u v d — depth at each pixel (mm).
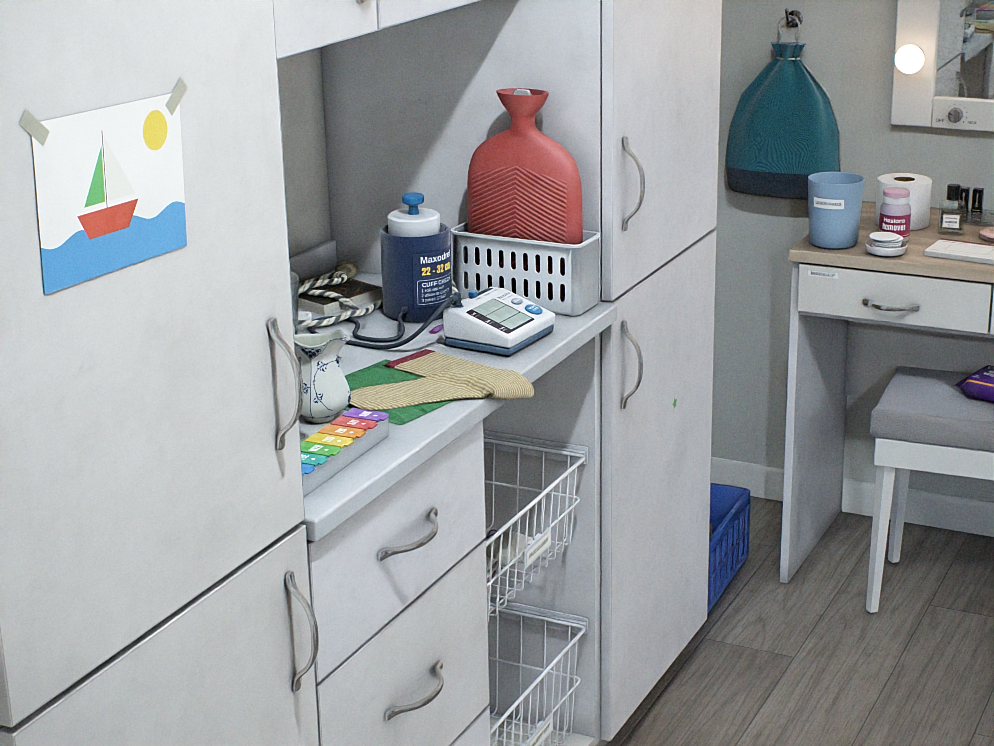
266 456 1917
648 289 2929
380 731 2253
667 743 3205
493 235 2746
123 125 1615
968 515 4023
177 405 1754
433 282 2686
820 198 3502
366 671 2197
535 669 3027
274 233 1872
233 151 1783
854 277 3502
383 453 2200
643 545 3077
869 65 3813
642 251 2879
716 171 3165
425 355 2538
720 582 3745
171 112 1678
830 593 3760
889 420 3506
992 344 3850
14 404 1533
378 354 2563
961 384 3570
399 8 2335
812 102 3806
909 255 3483
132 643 1751
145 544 1736
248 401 1870
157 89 1656
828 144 3826
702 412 3277
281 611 1990
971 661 3470
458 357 2544
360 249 2965
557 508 2930
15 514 1553
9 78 1472
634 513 3013
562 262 2714
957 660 3475
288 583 1984
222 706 1904
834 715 3287
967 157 3781
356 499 2089
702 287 3181
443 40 2771
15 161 1493
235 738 1937
